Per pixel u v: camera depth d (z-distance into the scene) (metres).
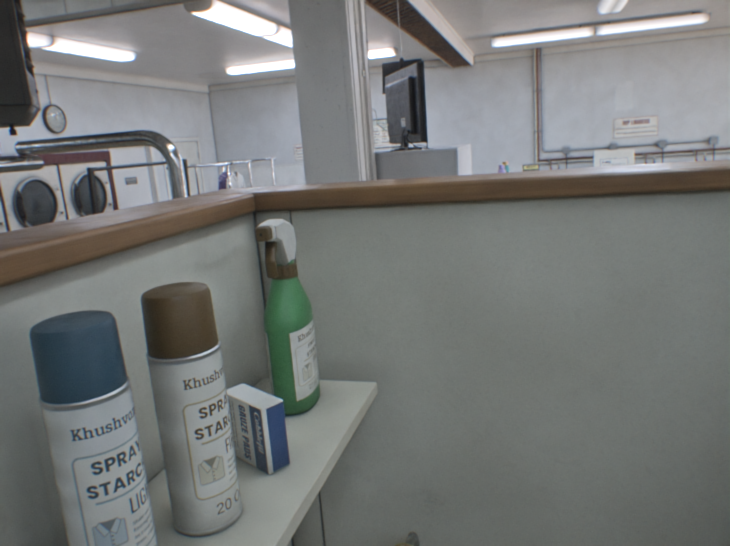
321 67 3.133
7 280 0.483
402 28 5.688
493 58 9.067
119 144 0.934
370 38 6.948
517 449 0.905
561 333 0.849
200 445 0.548
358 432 0.971
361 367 0.944
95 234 0.580
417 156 3.453
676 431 0.837
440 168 3.433
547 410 0.879
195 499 0.556
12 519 0.498
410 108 3.545
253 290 0.927
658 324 0.811
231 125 10.449
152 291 0.542
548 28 7.218
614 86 8.734
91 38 5.735
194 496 0.556
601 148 8.947
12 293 0.501
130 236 0.630
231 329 0.858
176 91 9.499
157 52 6.778
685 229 0.776
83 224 0.632
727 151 8.503
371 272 0.903
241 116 10.362
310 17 3.089
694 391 0.819
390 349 0.924
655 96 8.624
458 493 0.948
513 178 0.809
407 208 0.867
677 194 0.769
